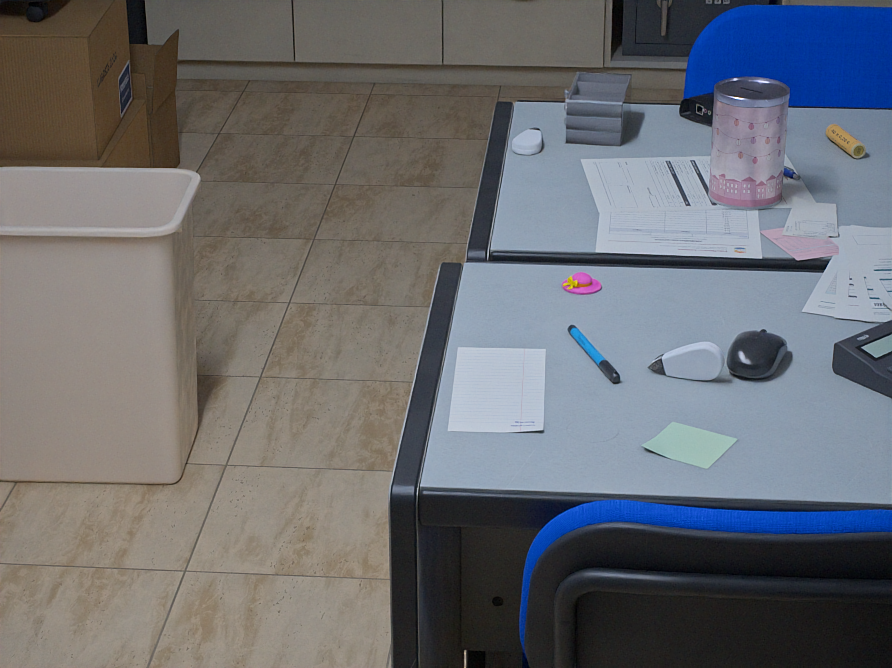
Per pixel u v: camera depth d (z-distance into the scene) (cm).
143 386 334.7
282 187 479.0
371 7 540.7
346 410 370.0
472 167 491.2
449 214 461.9
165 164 481.5
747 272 241.4
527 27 539.4
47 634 301.6
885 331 217.0
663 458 198.0
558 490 192.1
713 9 540.2
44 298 327.7
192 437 356.0
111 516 334.3
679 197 264.8
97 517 334.0
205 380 381.9
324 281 426.0
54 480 344.5
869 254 245.4
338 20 543.1
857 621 181.6
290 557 321.9
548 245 249.7
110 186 346.8
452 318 230.7
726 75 312.8
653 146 283.9
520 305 232.7
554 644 185.7
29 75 416.0
